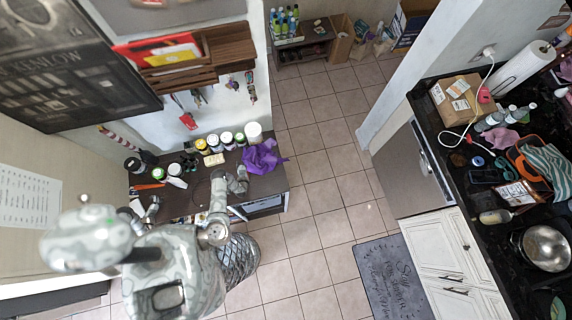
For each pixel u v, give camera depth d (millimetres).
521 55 1184
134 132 1141
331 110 2418
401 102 1539
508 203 1174
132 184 1312
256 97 1048
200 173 1332
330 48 2417
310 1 2175
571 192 1084
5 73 674
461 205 1216
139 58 647
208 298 749
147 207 1273
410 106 1460
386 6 2425
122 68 754
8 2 516
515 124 1342
